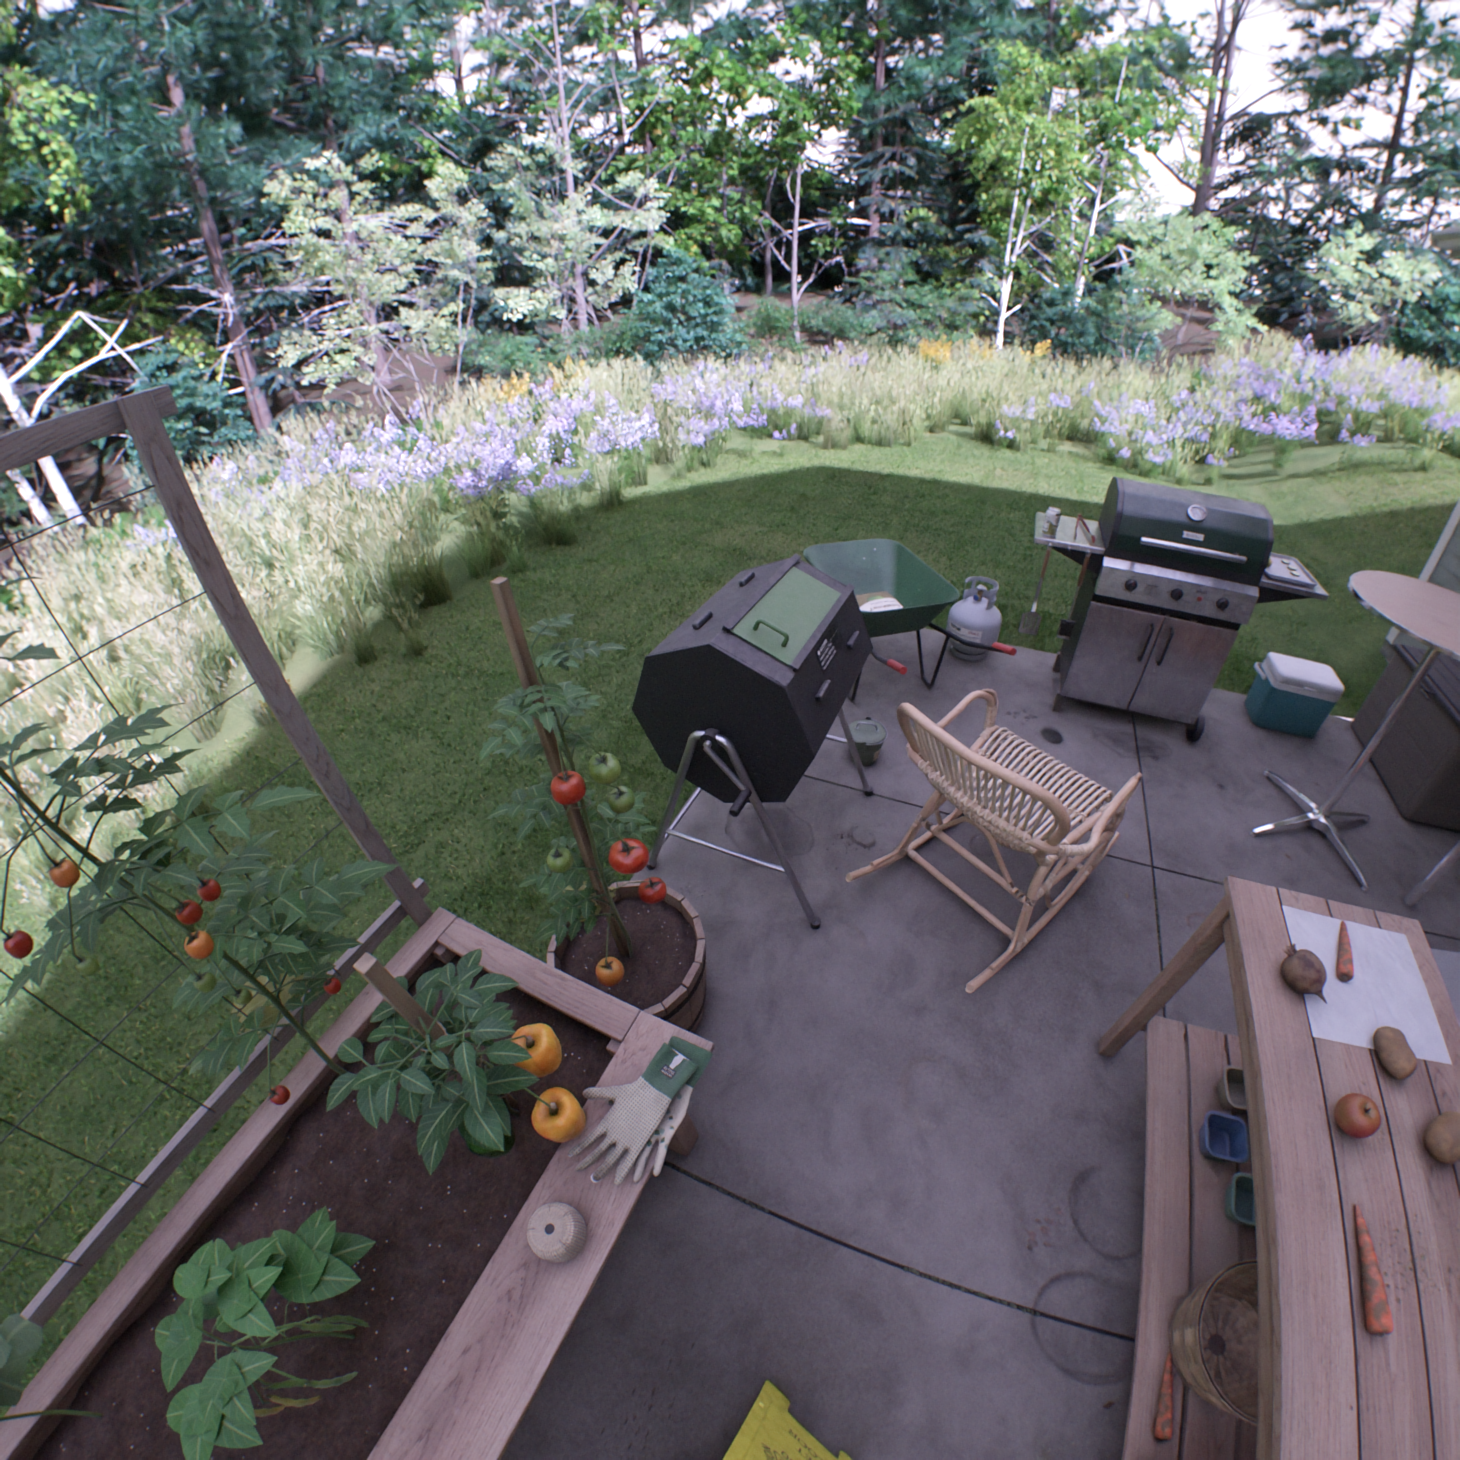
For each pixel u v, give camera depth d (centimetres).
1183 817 228.5
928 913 197.5
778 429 819.1
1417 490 448.2
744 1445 67.6
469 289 1217.0
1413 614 154.9
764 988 176.4
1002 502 579.7
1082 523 263.3
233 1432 33.0
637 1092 83.7
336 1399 51.2
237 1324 38.2
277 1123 77.0
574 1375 96.3
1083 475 687.8
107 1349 47.0
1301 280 1499.5
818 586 180.4
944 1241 119.5
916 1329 104.6
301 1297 50.5
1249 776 246.7
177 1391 46.1
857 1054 159.1
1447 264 1029.3
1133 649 252.9
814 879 210.3
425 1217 72.5
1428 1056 74.2
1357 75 1182.6
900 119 1399.7
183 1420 32.0
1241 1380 74.3
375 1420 50.3
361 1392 52.7
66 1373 40.6
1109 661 261.0
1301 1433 40.4
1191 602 227.2
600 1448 85.2
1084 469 710.5
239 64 644.1
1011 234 1538.0
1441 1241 52.6
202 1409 32.1
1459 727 191.5
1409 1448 35.2
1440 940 168.6
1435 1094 69.2
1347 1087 73.3
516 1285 63.5
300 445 527.8
